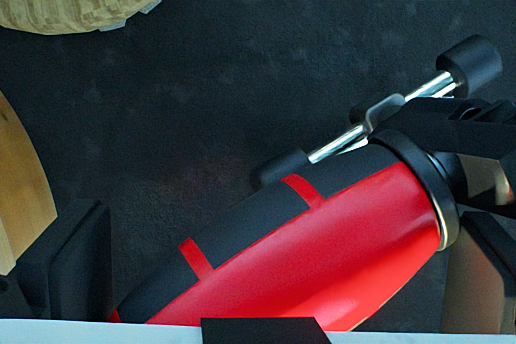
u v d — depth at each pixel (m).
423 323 0.259
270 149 0.244
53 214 0.236
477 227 0.137
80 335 0.079
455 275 0.144
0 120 0.215
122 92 0.237
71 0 0.193
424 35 0.240
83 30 0.200
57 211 0.242
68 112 0.236
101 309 0.145
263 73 0.239
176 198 0.244
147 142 0.240
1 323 0.082
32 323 0.083
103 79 0.235
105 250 0.147
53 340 0.077
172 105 0.239
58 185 0.240
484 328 0.122
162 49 0.235
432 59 0.242
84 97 0.236
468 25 0.241
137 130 0.239
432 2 0.239
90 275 0.135
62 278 0.116
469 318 0.132
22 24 0.196
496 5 0.240
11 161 0.207
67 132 0.238
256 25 0.236
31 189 0.217
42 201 0.226
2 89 0.233
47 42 0.232
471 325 0.131
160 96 0.238
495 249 0.125
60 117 0.236
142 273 0.248
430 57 0.242
